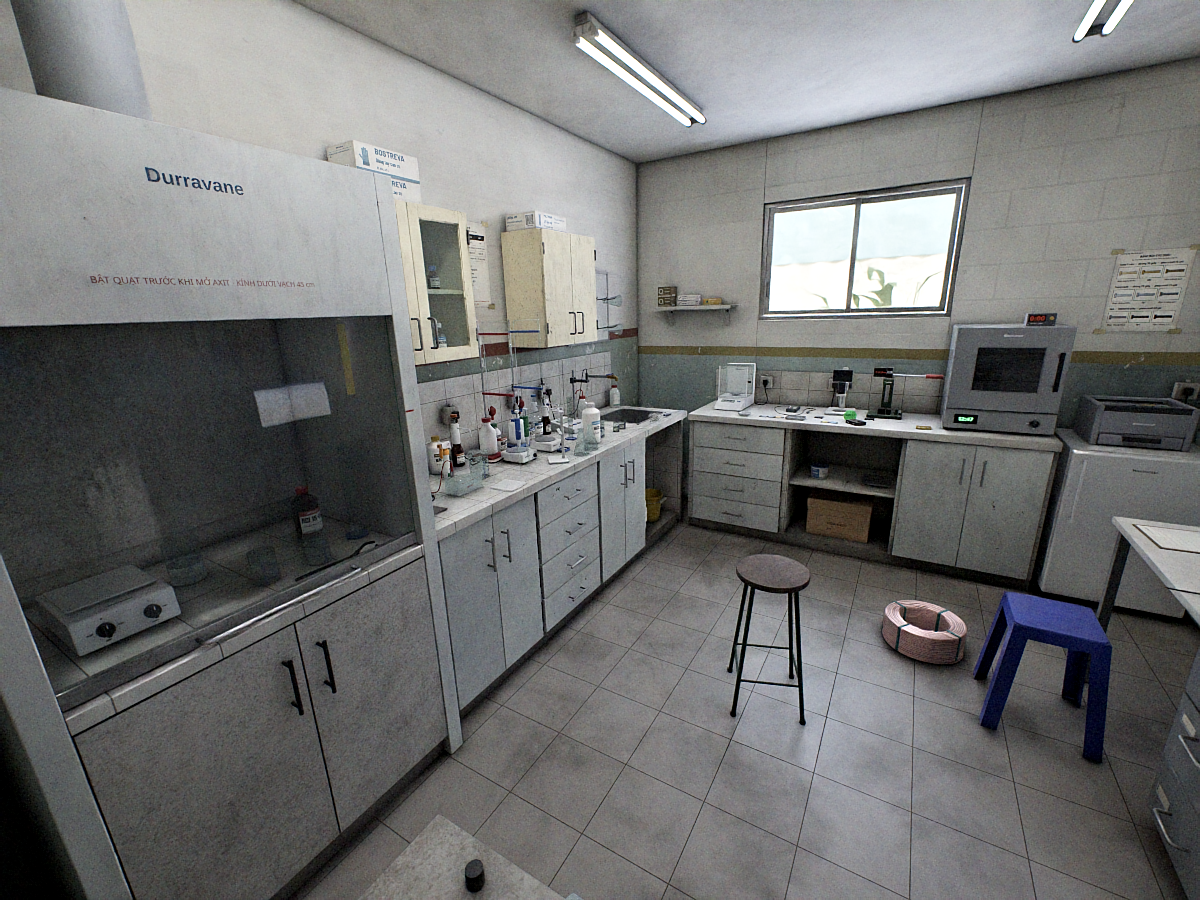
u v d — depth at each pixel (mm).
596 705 2183
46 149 892
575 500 2625
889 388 3324
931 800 1723
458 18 1959
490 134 2691
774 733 2012
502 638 2241
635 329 4328
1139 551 1819
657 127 3217
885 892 1460
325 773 1507
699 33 2122
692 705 2166
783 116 3096
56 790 1002
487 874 737
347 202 1361
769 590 1925
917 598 2888
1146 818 1642
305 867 1530
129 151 984
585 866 1553
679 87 2640
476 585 2058
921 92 2802
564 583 2640
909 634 2390
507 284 2899
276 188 1210
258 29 1744
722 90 2693
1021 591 2924
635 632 2665
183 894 1219
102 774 1062
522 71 2408
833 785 1788
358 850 1621
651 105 2863
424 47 2164
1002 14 2052
